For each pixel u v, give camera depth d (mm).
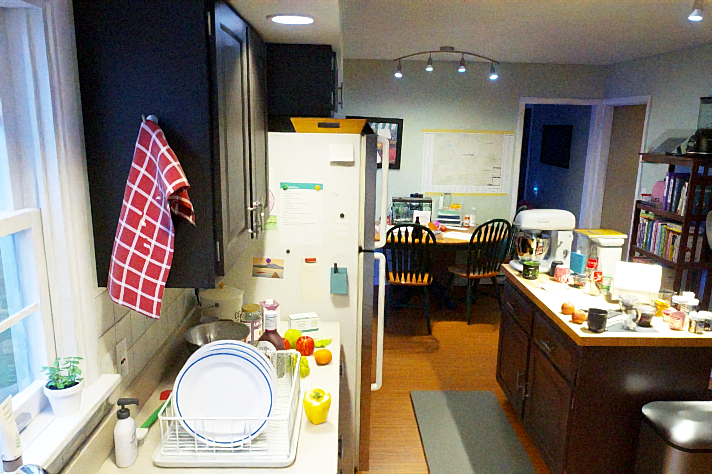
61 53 1204
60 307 1294
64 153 1233
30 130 1203
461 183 5972
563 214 3314
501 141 5884
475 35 3998
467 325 4994
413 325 4967
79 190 1290
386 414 3448
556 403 2636
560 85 5774
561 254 3373
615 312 2588
